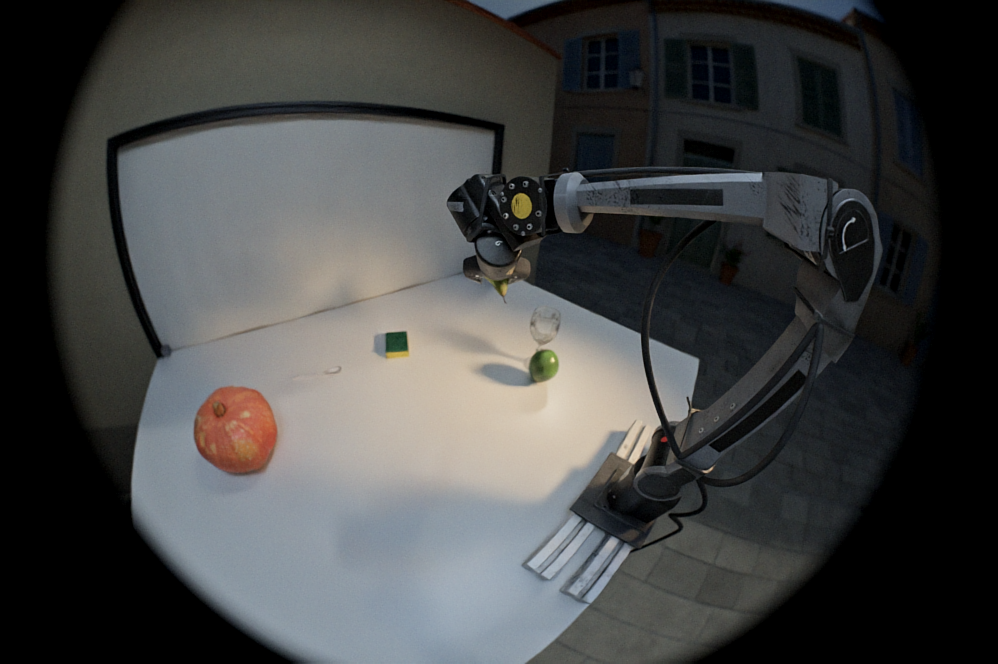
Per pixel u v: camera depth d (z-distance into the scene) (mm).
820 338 62
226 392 230
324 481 237
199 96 264
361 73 587
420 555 168
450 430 394
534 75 1070
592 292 2858
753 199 109
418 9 602
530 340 677
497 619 83
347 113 567
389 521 210
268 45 354
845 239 51
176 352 293
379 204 742
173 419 149
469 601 109
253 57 339
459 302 842
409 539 189
